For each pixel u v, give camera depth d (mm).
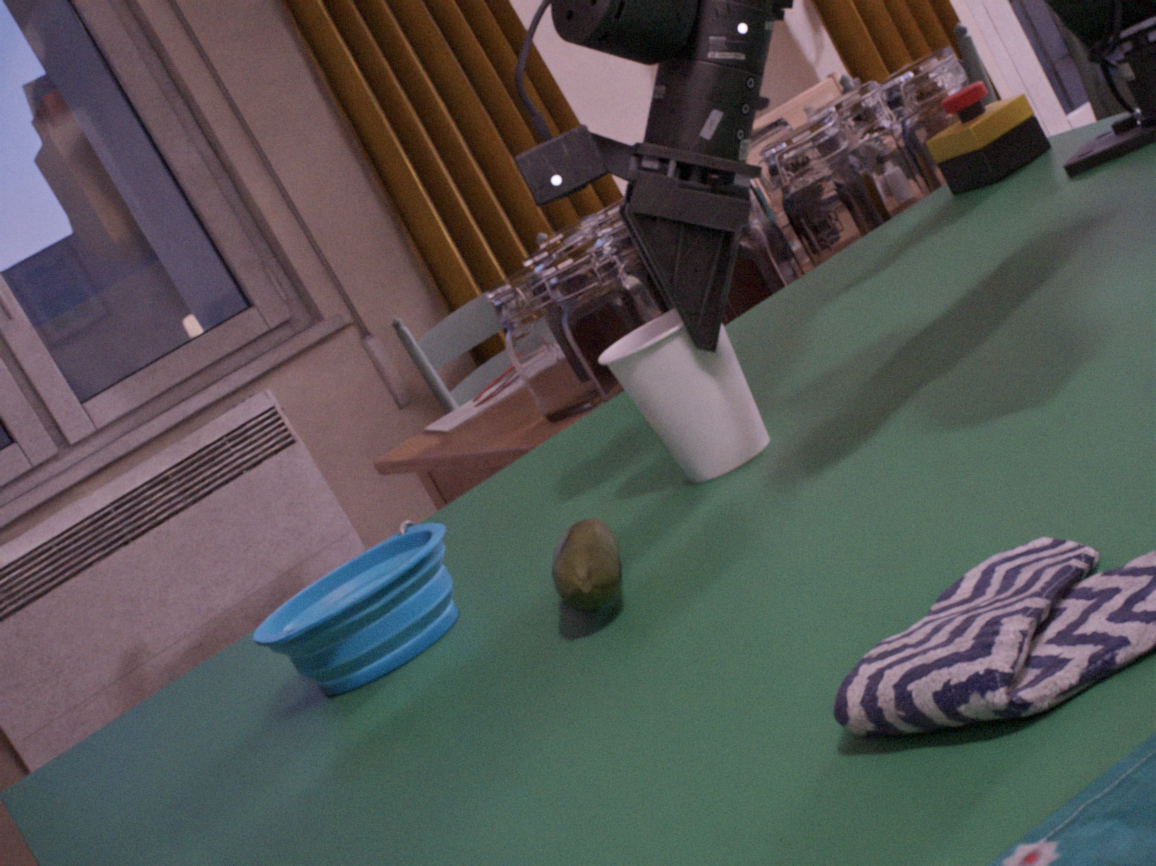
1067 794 492
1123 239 1074
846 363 1160
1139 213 1117
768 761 623
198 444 3607
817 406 1089
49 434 3652
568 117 3842
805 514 885
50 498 3542
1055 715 541
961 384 959
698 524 976
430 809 766
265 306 3811
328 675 1035
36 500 3527
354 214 3839
